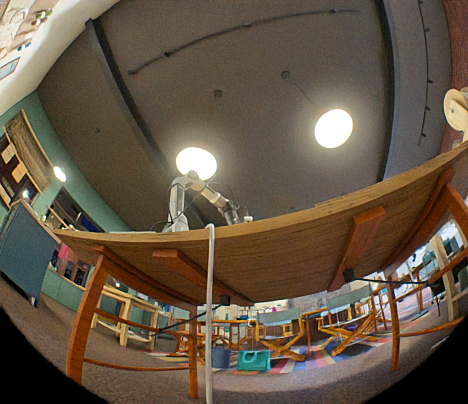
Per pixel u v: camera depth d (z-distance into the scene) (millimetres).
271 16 1866
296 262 415
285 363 1046
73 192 3026
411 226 378
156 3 1715
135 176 3373
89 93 2378
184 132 2822
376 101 2405
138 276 508
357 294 1364
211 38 2051
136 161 3160
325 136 1239
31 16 439
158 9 1771
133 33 1929
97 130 2757
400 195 279
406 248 418
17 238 588
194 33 2005
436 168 241
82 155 3117
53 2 571
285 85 2391
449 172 232
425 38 1520
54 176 2584
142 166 3222
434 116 2378
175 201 694
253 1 1758
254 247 356
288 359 1232
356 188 3502
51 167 2530
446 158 237
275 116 2656
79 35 1771
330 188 3477
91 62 2082
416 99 2259
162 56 2145
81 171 3388
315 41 2011
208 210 3854
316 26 1888
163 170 2996
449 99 432
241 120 2703
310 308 3524
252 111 2621
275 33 1996
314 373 519
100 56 1886
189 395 256
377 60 2024
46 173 2343
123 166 3240
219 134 2837
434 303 556
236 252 371
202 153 1366
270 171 3226
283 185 3414
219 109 2611
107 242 407
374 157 3033
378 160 3073
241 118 2685
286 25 1923
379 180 3370
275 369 855
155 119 2694
